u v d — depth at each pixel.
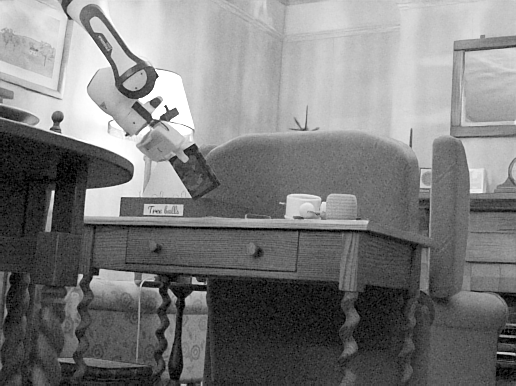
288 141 2.562
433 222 2.454
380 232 1.982
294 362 2.582
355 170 2.446
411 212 2.421
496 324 3.002
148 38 4.665
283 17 5.936
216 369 2.734
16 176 1.435
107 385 2.532
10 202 1.454
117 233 2.330
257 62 5.640
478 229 4.616
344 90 5.631
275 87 5.840
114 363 2.692
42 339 1.173
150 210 2.416
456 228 2.448
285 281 2.397
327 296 2.513
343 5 5.725
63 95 4.110
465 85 4.814
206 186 2.279
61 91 4.072
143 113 2.209
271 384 2.632
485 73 4.763
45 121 4.008
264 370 2.639
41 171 1.342
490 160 4.693
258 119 5.650
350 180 2.456
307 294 2.547
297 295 2.565
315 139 2.516
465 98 4.803
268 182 2.597
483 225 4.604
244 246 2.112
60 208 1.213
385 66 5.501
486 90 4.746
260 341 2.641
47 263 1.178
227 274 2.129
